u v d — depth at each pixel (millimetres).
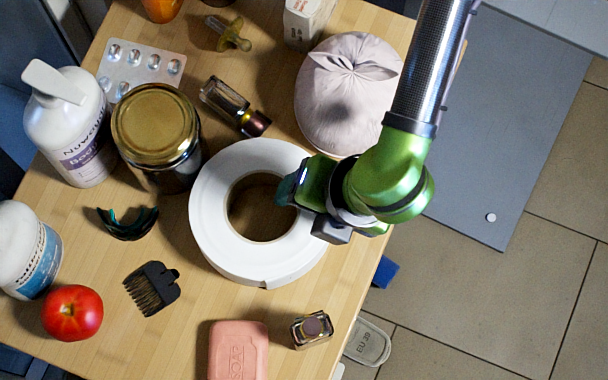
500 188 1928
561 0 1173
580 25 1165
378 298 1886
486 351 1861
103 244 1094
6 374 1590
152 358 1063
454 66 852
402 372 1851
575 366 1855
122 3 1167
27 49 1541
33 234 967
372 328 1850
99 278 1084
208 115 1132
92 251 1092
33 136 948
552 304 1884
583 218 1927
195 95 1138
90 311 1022
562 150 1962
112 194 1108
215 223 1045
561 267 1902
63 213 1103
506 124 1961
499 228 1908
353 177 852
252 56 1151
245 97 1138
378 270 1844
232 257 1035
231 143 1124
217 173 1059
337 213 910
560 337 1869
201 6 1166
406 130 828
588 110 1983
